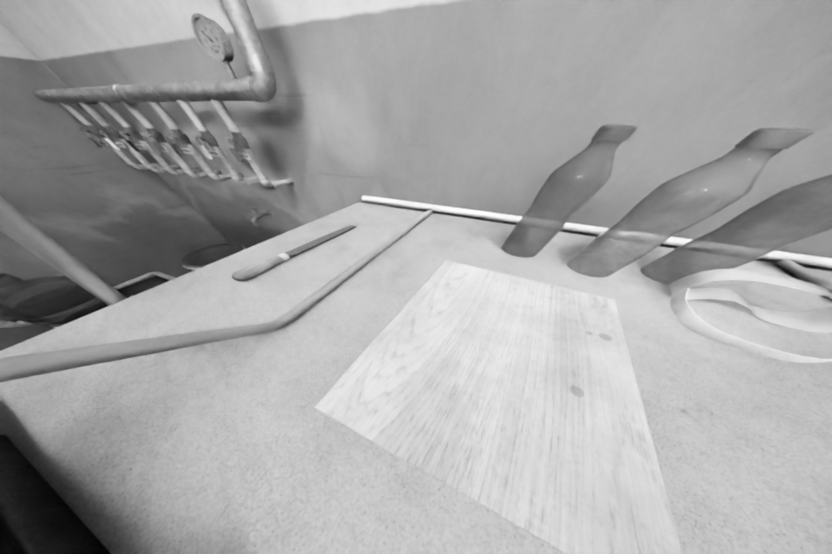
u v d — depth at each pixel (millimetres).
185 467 165
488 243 479
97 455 170
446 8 322
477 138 448
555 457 166
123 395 207
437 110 432
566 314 290
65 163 840
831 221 363
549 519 140
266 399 206
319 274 373
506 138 430
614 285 361
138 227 1096
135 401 203
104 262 1052
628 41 290
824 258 396
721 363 245
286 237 488
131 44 550
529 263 413
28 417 191
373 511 148
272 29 419
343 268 389
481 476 156
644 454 168
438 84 398
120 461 167
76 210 912
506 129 417
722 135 328
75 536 132
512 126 410
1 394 206
